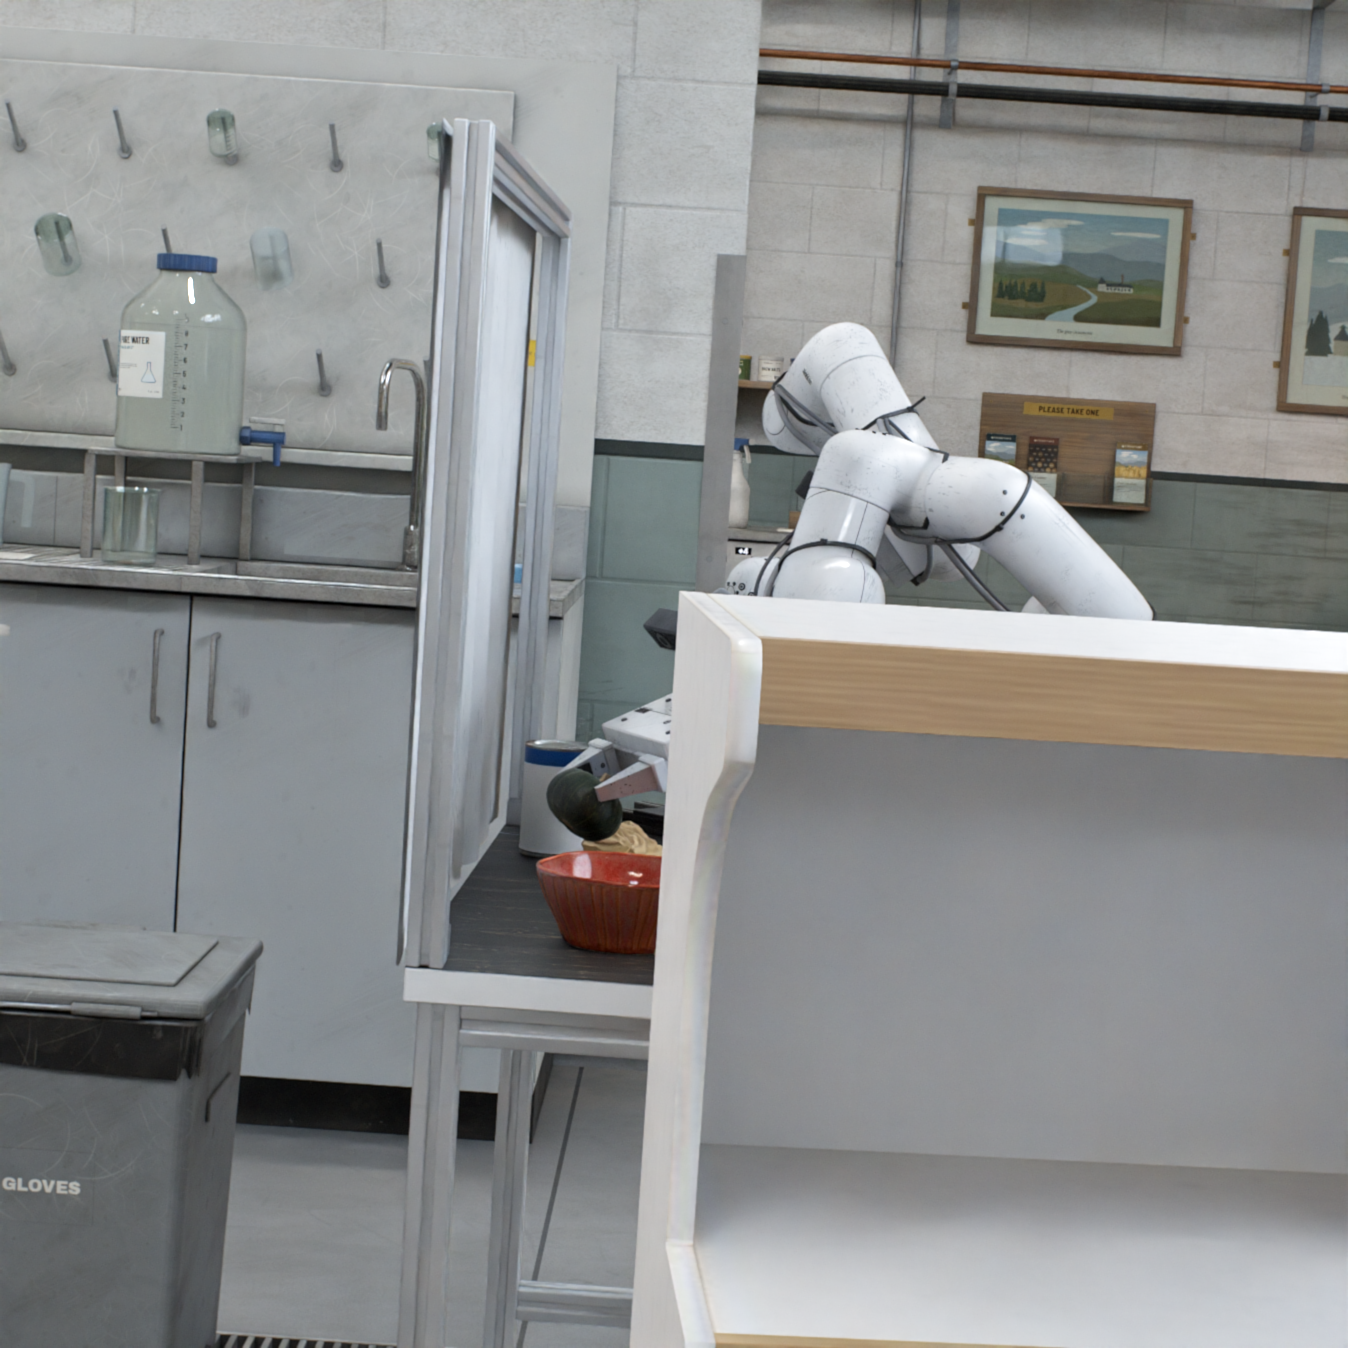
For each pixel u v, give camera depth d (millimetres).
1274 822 1813
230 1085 2719
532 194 2457
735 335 4882
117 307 4869
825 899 1797
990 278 9012
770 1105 1808
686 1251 1565
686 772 1630
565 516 4783
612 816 2420
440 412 2112
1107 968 1814
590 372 4879
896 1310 1483
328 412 4879
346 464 4831
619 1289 3023
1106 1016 1817
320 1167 4213
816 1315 1465
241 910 4320
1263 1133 1832
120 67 4833
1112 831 1806
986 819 1800
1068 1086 1820
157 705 4294
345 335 4867
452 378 2110
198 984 2571
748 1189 1702
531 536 2943
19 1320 2552
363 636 4279
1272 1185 1795
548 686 4281
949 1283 1537
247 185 4847
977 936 1806
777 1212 1656
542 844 2733
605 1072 4959
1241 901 1816
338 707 4290
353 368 4871
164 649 4286
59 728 4300
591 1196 4152
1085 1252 1615
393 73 4839
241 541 4763
